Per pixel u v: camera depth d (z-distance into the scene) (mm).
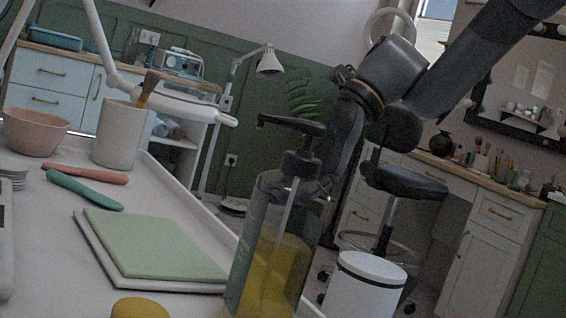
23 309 377
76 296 424
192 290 492
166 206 738
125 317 373
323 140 762
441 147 3189
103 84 2981
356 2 4133
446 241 3358
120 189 750
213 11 3656
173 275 489
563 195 2390
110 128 825
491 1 569
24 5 1108
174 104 1071
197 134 3416
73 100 2927
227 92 3593
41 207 589
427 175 3012
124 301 390
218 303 495
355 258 2037
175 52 3617
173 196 784
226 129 3936
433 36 3977
